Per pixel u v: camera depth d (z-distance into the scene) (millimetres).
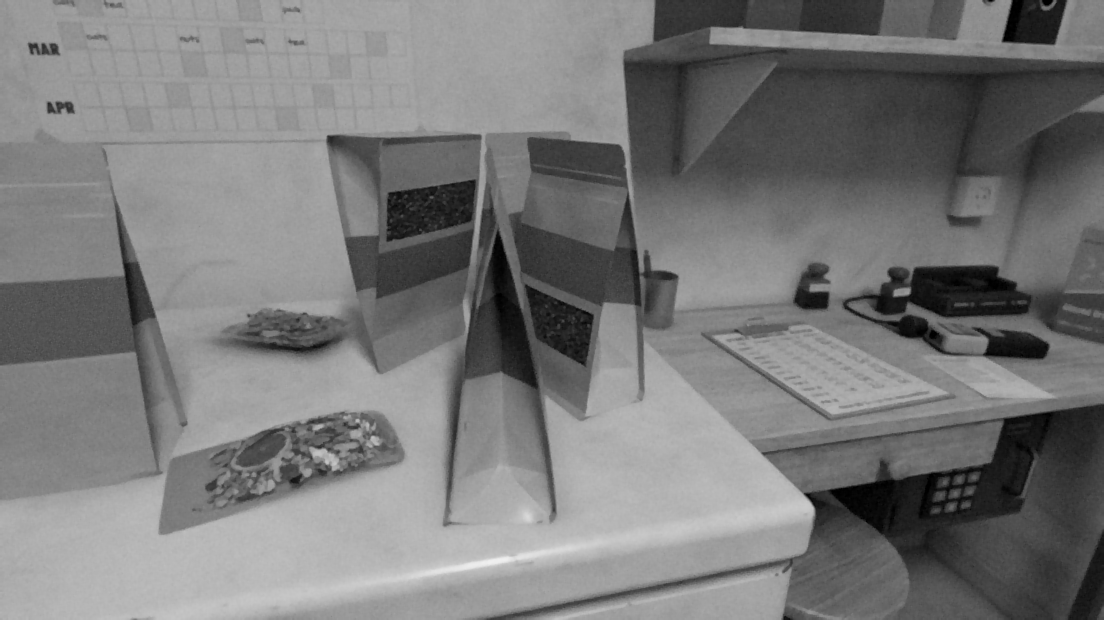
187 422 547
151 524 413
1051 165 1208
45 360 425
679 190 1065
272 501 439
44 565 375
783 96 1055
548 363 602
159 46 801
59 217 420
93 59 787
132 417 450
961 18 771
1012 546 1345
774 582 463
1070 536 1220
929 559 1533
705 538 424
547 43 925
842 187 1149
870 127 1120
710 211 1094
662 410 582
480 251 752
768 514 438
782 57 830
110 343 437
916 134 1151
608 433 539
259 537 402
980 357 940
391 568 378
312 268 949
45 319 421
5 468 432
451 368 669
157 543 396
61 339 426
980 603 1396
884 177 1166
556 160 584
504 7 893
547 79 943
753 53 780
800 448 732
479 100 928
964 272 1196
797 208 1139
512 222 723
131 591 356
